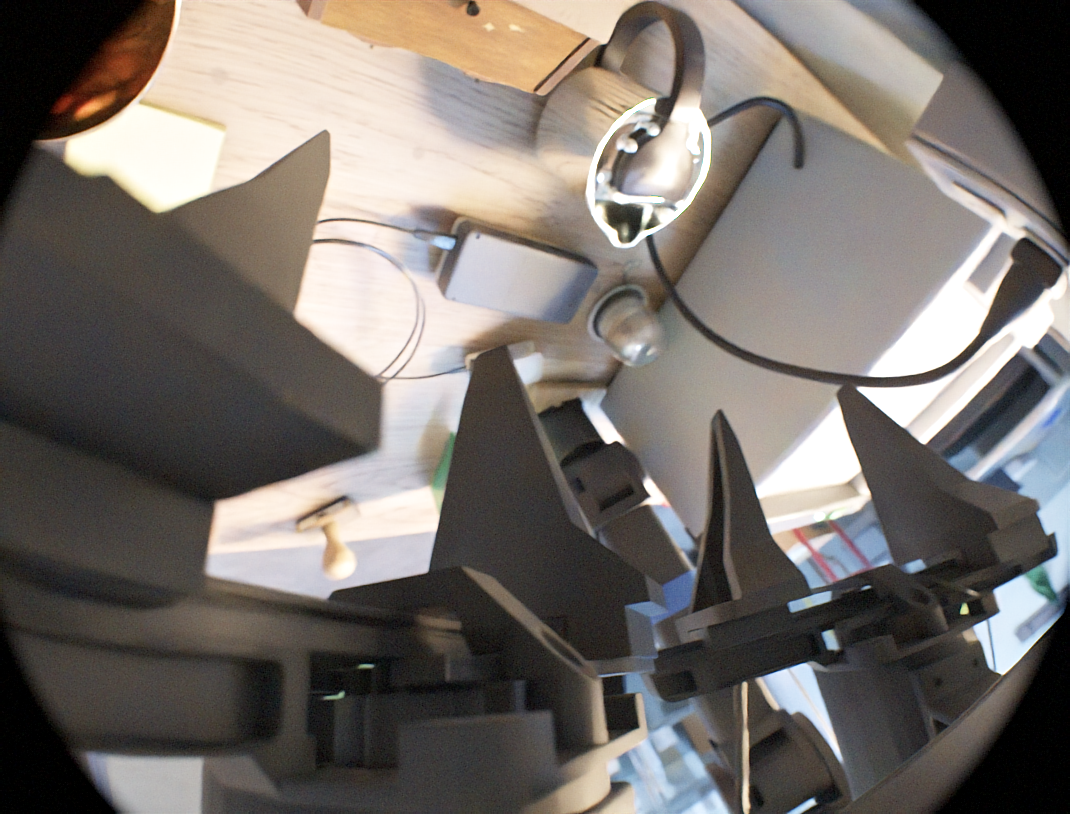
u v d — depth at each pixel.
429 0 0.170
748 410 0.406
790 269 0.376
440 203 0.329
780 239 0.382
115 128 0.211
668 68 0.320
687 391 0.458
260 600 0.050
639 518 0.418
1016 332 0.390
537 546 0.121
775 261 0.386
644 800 2.613
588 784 0.055
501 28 0.187
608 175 0.273
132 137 0.218
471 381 0.145
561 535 0.119
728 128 0.375
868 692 0.137
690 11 0.295
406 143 0.292
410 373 0.424
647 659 0.121
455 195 0.329
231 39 0.216
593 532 0.425
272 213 0.055
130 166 0.227
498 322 0.424
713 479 0.196
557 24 0.186
